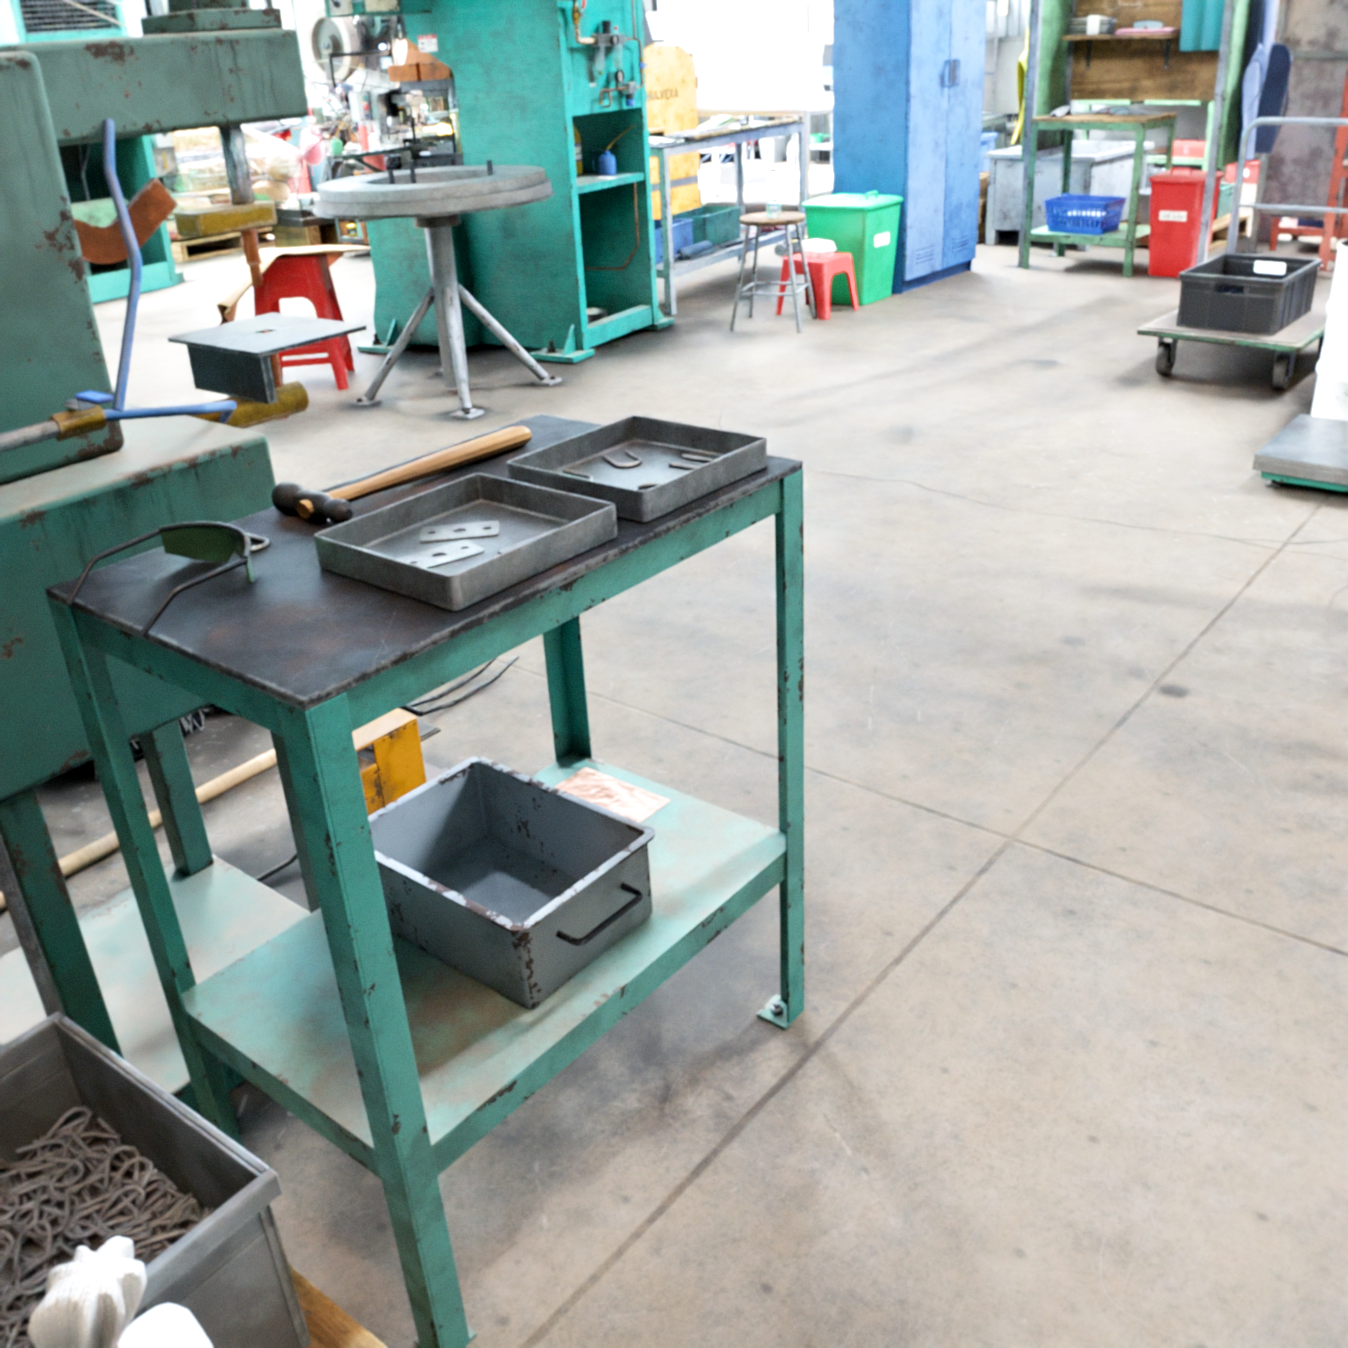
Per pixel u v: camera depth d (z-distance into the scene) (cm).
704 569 333.7
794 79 861.6
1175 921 195.7
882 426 443.5
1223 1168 152.9
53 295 138.6
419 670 107.5
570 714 189.9
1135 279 669.1
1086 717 254.0
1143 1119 160.7
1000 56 1190.3
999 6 1185.1
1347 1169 151.5
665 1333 137.4
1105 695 261.8
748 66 879.9
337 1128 128.3
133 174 795.6
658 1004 185.2
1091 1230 146.2
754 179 964.5
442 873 165.1
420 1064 134.6
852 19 616.6
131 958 190.7
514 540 125.9
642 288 598.1
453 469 148.0
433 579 111.7
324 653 105.5
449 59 531.5
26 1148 131.5
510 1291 143.1
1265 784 228.7
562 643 184.7
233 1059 139.9
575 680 186.2
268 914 199.1
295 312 701.1
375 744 218.7
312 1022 141.3
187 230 162.5
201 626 111.8
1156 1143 157.1
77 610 120.2
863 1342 135.1
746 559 338.5
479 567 112.2
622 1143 162.0
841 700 265.6
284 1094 134.1
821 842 219.9
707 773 242.3
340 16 494.4
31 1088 131.9
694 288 701.2
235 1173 115.9
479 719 266.1
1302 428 387.1
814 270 604.7
